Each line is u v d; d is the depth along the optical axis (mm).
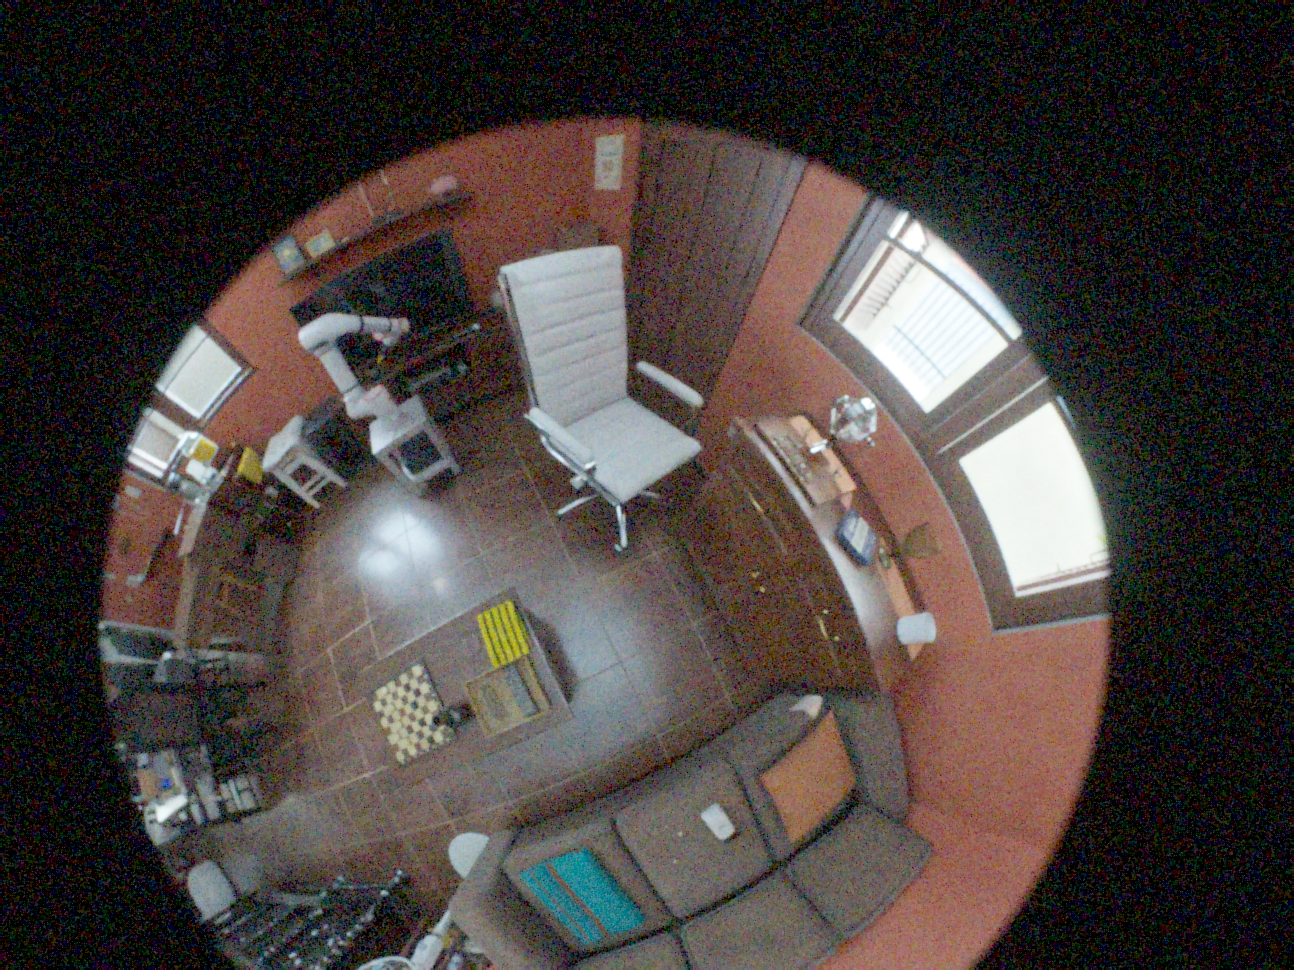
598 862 730
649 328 1011
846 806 795
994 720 319
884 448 476
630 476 874
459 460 1427
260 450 833
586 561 1345
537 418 769
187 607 472
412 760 765
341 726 1147
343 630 1237
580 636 1287
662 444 900
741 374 785
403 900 884
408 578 1300
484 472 1414
